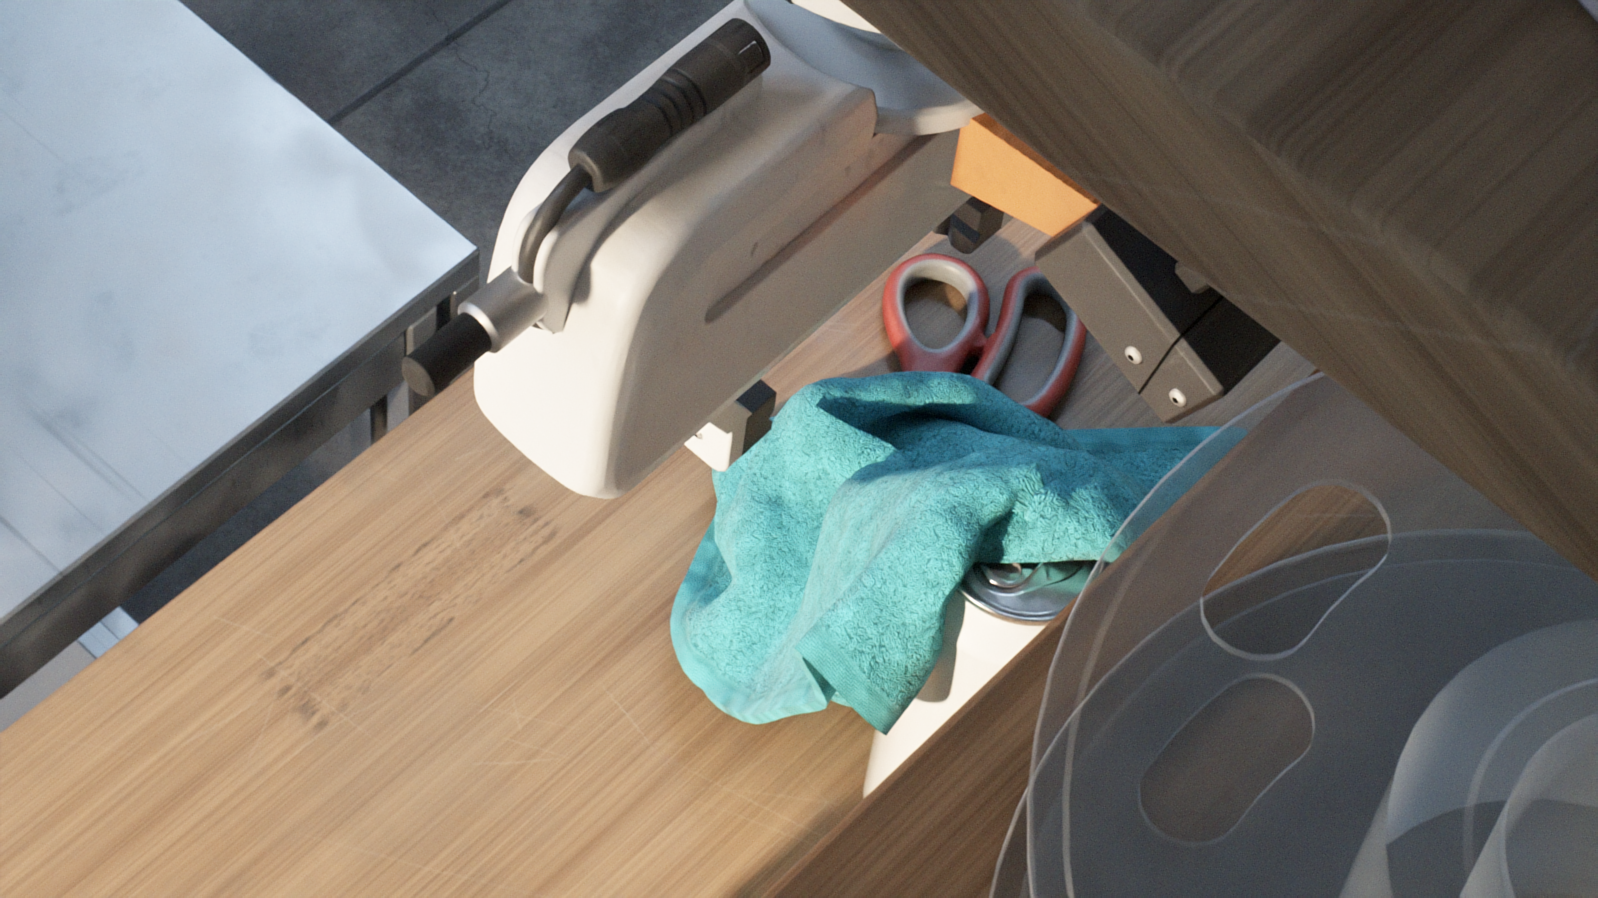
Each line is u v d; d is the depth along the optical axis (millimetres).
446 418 1169
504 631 1116
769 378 1194
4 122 1364
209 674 1094
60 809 1058
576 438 628
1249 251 287
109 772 1068
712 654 1086
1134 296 619
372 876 1054
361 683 1098
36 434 1269
